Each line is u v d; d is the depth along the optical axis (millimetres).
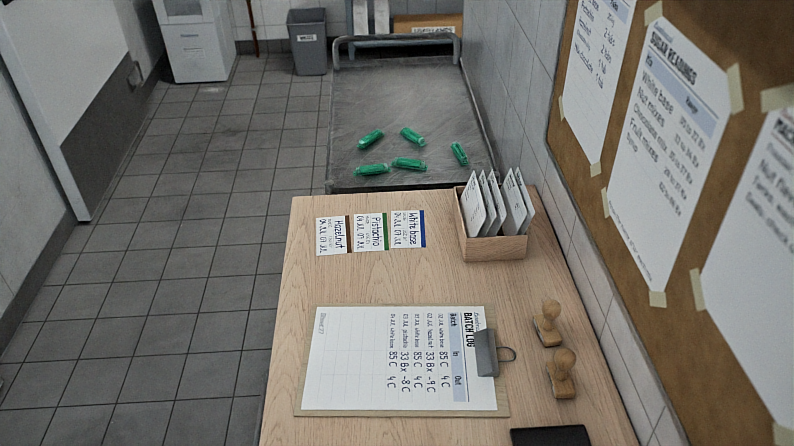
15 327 2305
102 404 2037
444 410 897
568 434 861
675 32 669
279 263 2560
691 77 640
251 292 2430
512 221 1150
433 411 896
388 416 893
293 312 1063
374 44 3815
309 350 992
